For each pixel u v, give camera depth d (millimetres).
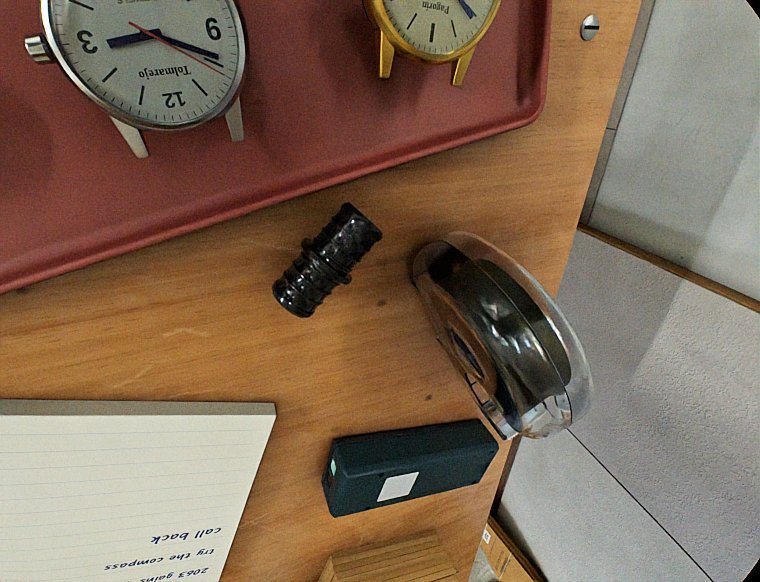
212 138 103
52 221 99
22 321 112
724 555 1053
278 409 169
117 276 116
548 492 1883
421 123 122
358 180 128
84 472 139
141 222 106
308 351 158
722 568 1061
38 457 129
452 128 126
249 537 212
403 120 119
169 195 106
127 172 99
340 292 149
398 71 111
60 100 87
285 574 249
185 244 118
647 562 1386
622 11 131
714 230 985
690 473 1122
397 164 118
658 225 1122
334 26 99
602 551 1600
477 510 310
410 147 121
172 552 182
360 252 121
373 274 150
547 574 2025
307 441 187
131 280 118
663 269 1087
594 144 157
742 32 832
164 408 142
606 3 127
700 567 1135
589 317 1376
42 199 96
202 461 158
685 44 959
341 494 180
